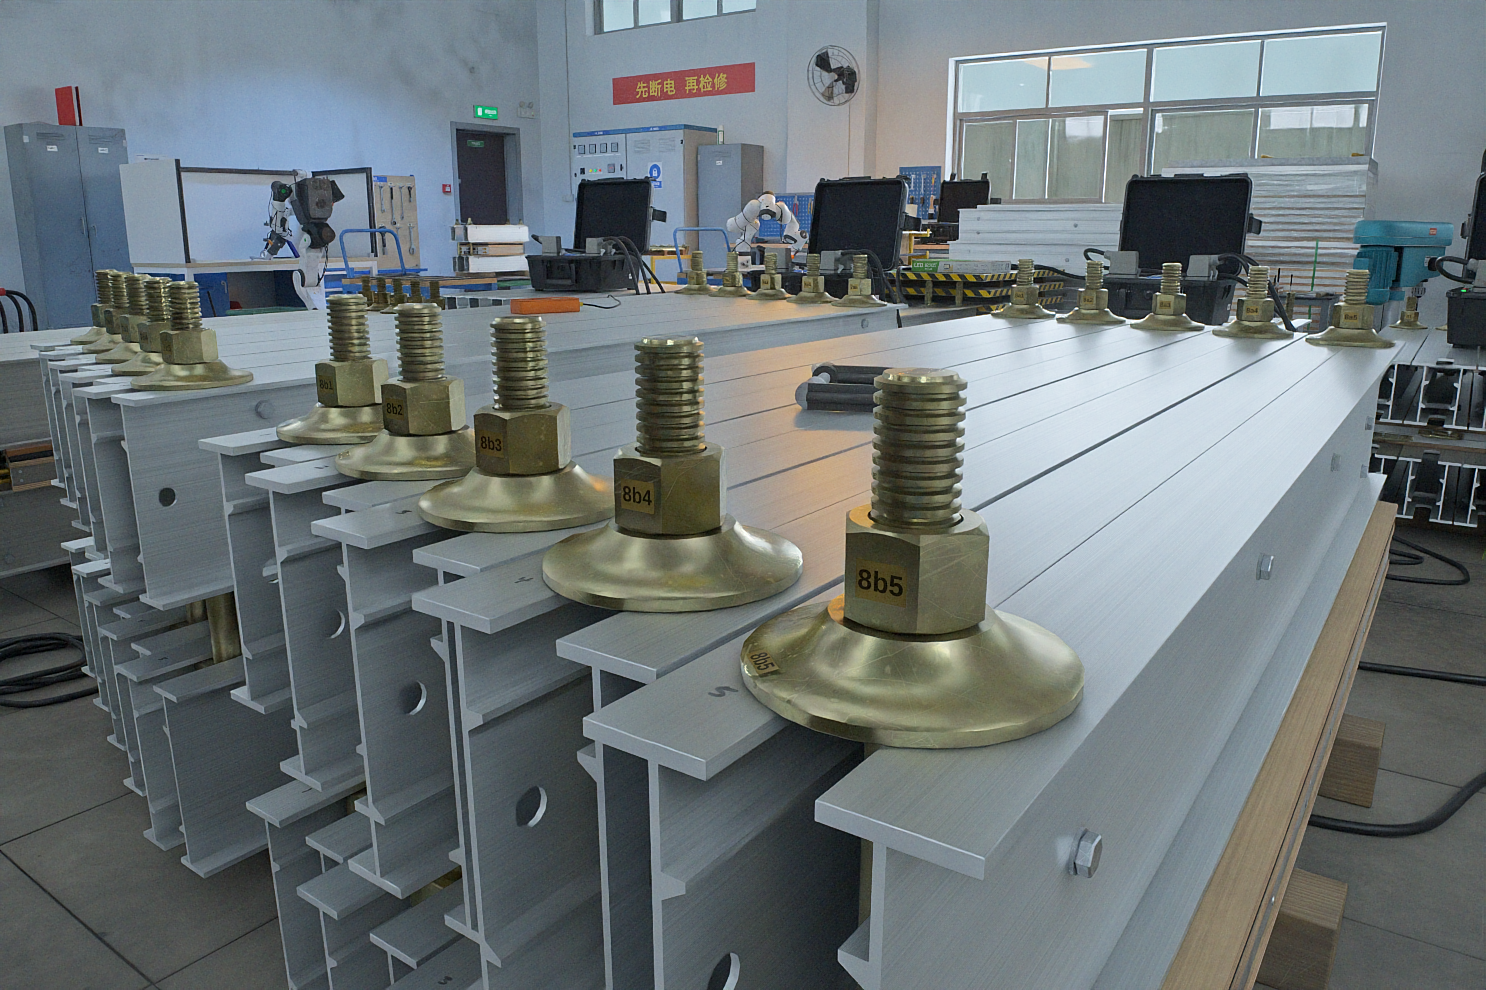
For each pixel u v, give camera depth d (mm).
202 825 1320
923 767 355
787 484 756
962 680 389
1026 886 453
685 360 525
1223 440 919
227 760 1338
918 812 327
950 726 367
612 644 462
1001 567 568
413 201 11395
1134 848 631
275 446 924
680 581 512
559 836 587
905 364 1446
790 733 449
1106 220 6107
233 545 926
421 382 798
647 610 500
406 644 687
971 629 409
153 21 8950
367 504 704
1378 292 4853
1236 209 4158
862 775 350
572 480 678
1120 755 563
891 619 403
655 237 11356
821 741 473
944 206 9901
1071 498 716
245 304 10034
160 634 1433
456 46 11604
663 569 519
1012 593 528
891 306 2590
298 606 803
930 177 10005
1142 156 9012
